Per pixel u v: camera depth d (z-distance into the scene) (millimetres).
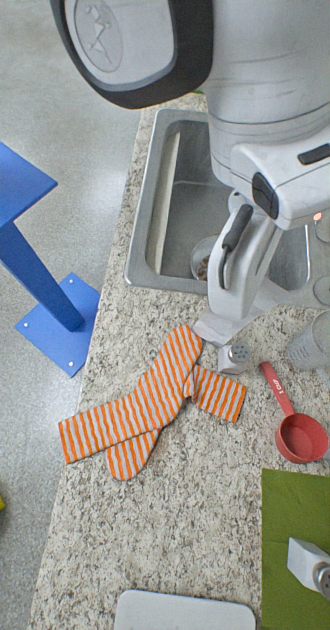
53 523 485
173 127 857
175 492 507
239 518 496
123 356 589
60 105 2178
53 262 1700
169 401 544
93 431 530
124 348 595
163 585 461
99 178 1939
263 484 515
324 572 395
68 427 531
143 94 176
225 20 140
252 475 521
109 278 651
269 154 176
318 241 703
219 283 222
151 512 495
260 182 183
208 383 568
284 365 594
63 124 2108
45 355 1504
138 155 787
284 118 165
